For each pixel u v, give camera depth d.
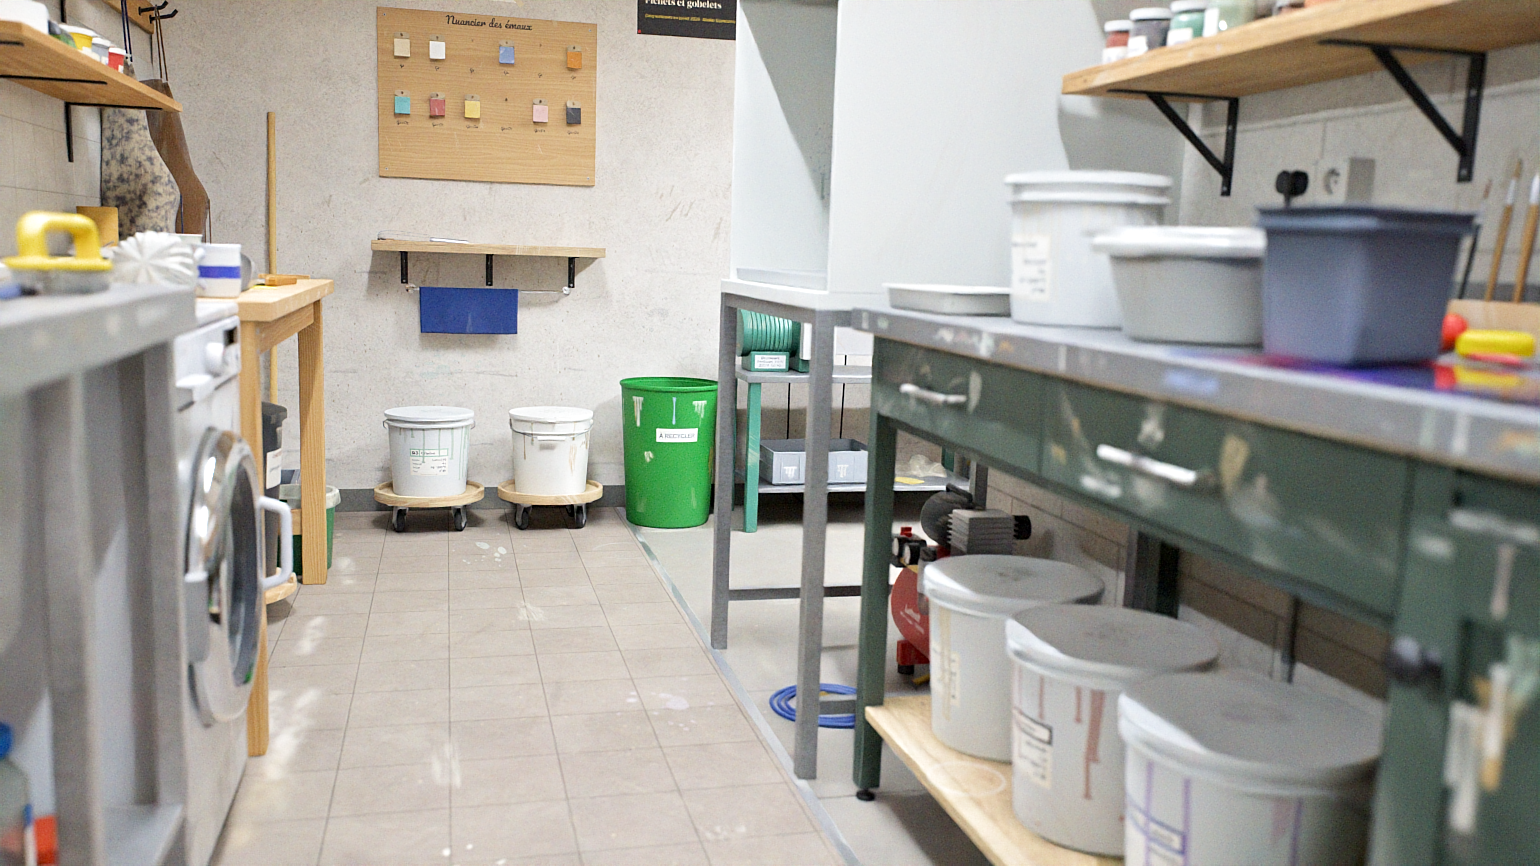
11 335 0.892
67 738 1.163
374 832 2.049
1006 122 2.214
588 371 4.565
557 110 4.388
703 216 4.584
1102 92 2.142
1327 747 1.358
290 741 2.406
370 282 4.331
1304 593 1.097
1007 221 2.243
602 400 4.594
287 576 2.148
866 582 2.172
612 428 4.619
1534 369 1.200
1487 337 1.279
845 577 3.765
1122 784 1.646
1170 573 2.308
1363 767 1.324
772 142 2.912
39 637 1.604
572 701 2.666
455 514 4.170
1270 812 1.325
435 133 4.299
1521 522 0.859
